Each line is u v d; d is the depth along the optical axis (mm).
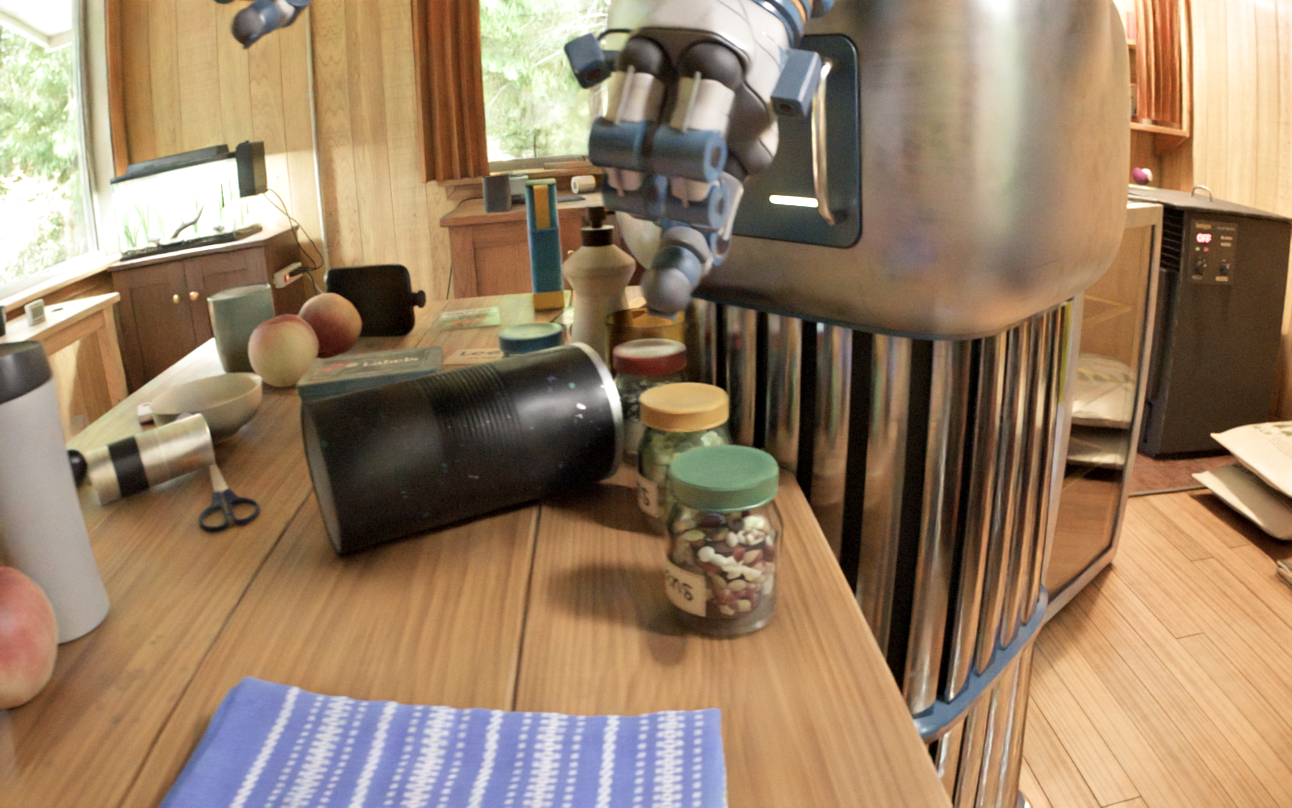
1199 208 2039
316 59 2746
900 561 614
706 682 405
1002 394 591
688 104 322
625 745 345
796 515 564
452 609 473
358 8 2687
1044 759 1289
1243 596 1652
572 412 560
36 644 359
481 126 2818
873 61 436
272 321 884
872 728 365
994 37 406
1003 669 692
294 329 877
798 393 609
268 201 2935
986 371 550
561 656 429
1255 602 1622
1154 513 2070
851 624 443
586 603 476
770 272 549
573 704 393
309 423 552
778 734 366
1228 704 1326
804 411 621
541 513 584
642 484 540
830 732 365
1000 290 474
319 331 945
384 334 1070
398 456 504
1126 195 583
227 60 2705
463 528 566
